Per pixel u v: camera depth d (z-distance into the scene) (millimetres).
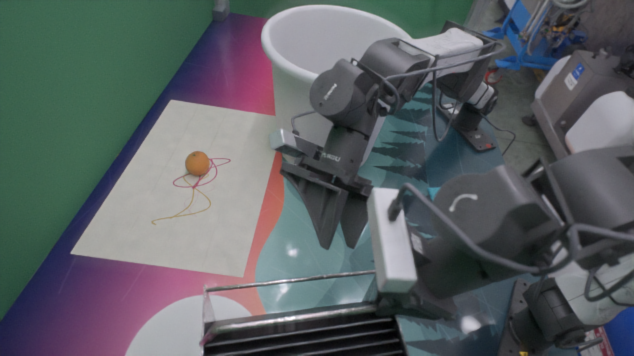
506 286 661
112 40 680
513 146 2217
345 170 466
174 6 917
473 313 617
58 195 597
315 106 415
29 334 511
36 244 564
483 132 960
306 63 811
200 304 569
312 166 471
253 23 1240
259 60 1083
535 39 2535
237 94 954
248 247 648
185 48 1026
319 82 417
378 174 817
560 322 480
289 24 718
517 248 266
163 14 865
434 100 524
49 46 530
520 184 245
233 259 628
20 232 529
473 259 308
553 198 293
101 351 508
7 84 470
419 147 900
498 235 244
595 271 454
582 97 1989
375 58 460
